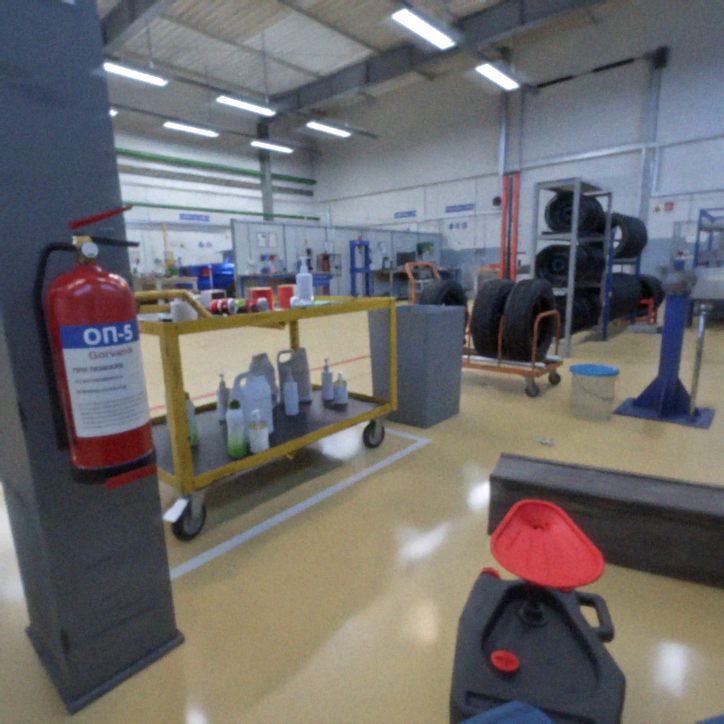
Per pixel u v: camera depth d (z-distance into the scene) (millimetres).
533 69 12583
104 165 925
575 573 816
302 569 1455
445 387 2766
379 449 2396
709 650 1113
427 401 2635
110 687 1047
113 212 848
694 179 10703
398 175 16037
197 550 1570
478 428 2663
